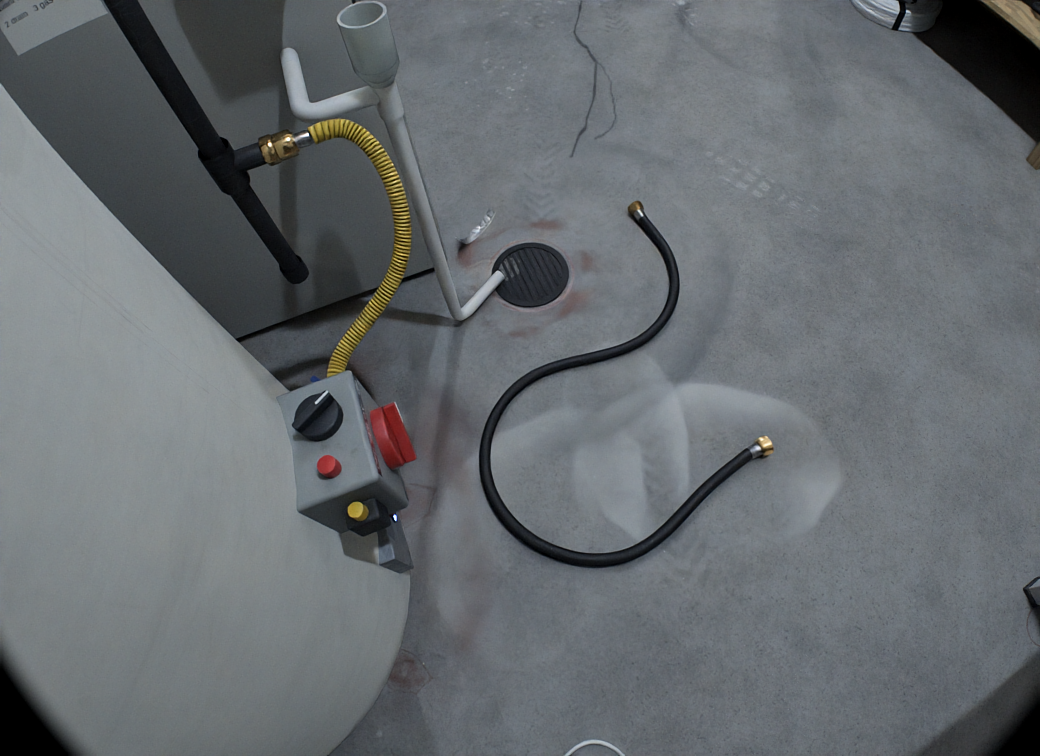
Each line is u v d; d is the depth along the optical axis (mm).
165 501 274
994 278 988
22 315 198
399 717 690
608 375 927
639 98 1279
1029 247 1021
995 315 947
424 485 848
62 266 231
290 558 411
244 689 355
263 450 402
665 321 958
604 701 691
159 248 751
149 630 258
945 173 1128
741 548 779
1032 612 693
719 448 855
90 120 569
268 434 420
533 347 961
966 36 1395
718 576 762
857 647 701
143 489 258
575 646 727
